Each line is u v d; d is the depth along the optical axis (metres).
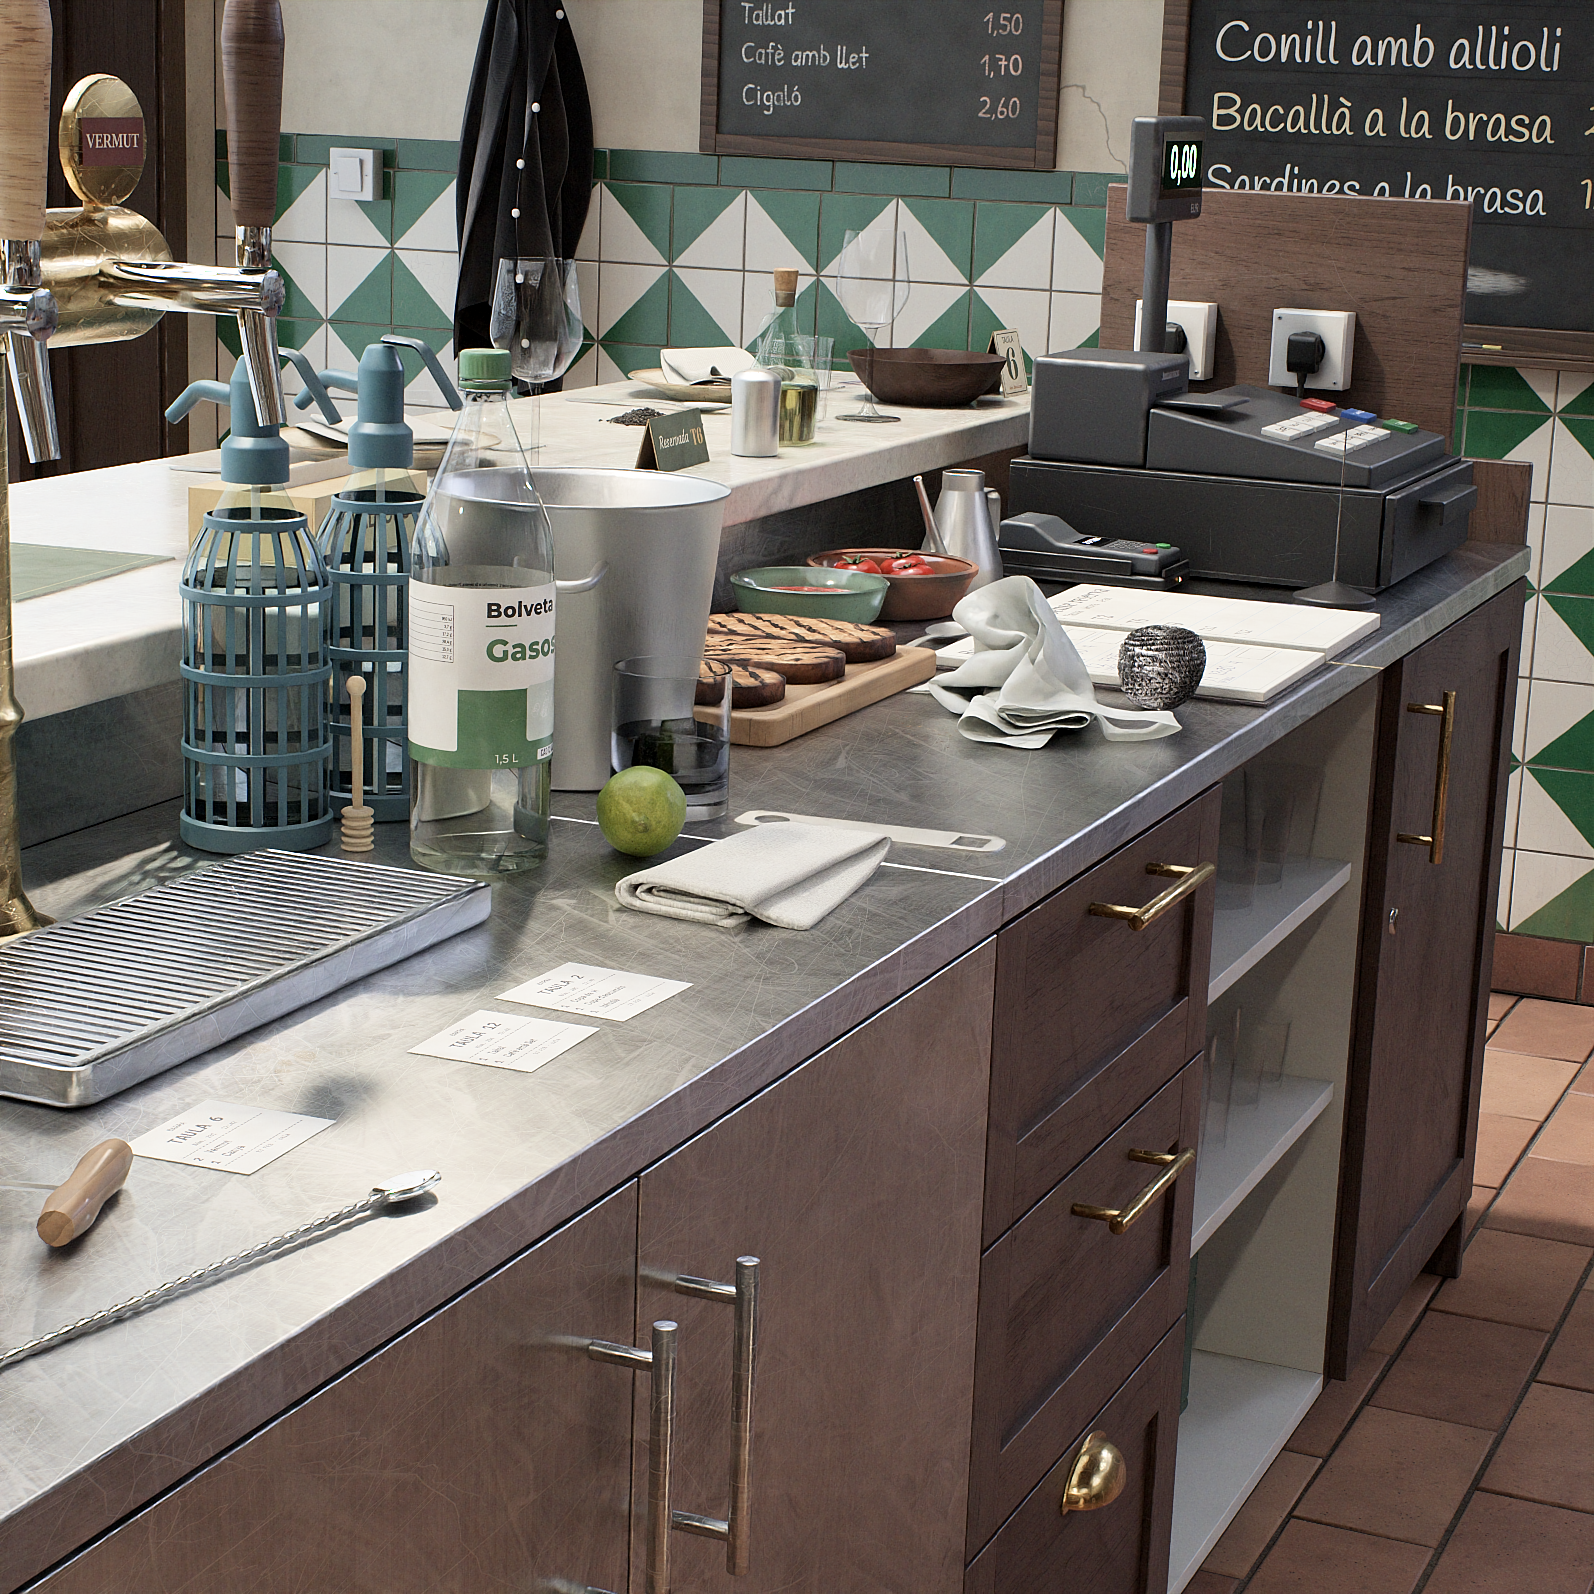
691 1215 1.570
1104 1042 2.223
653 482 2.257
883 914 1.859
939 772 2.240
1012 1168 2.039
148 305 1.705
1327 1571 2.939
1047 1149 2.104
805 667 2.419
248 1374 1.197
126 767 2.027
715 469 2.833
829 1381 1.779
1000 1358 2.066
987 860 1.995
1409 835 3.004
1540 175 4.563
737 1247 1.630
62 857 1.921
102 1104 1.478
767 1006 1.670
